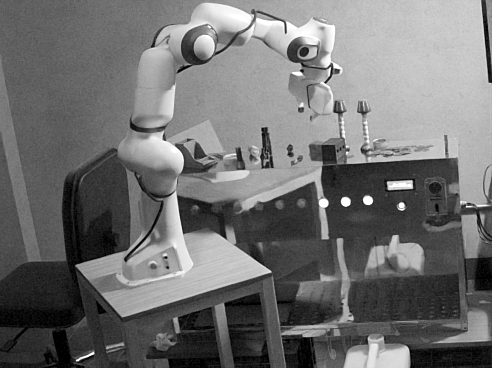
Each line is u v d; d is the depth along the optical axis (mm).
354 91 4325
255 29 3078
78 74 4354
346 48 4253
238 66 4307
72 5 4233
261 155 3317
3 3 4241
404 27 4205
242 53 4284
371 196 3315
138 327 2741
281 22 3132
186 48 2755
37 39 4299
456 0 4149
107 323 4499
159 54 2758
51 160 4519
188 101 4379
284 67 4299
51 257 4711
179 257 2923
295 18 4214
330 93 3169
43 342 4369
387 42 4234
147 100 2770
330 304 3675
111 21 4254
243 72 4316
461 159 4417
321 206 3335
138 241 2922
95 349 3161
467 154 4407
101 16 4247
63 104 4412
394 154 3321
